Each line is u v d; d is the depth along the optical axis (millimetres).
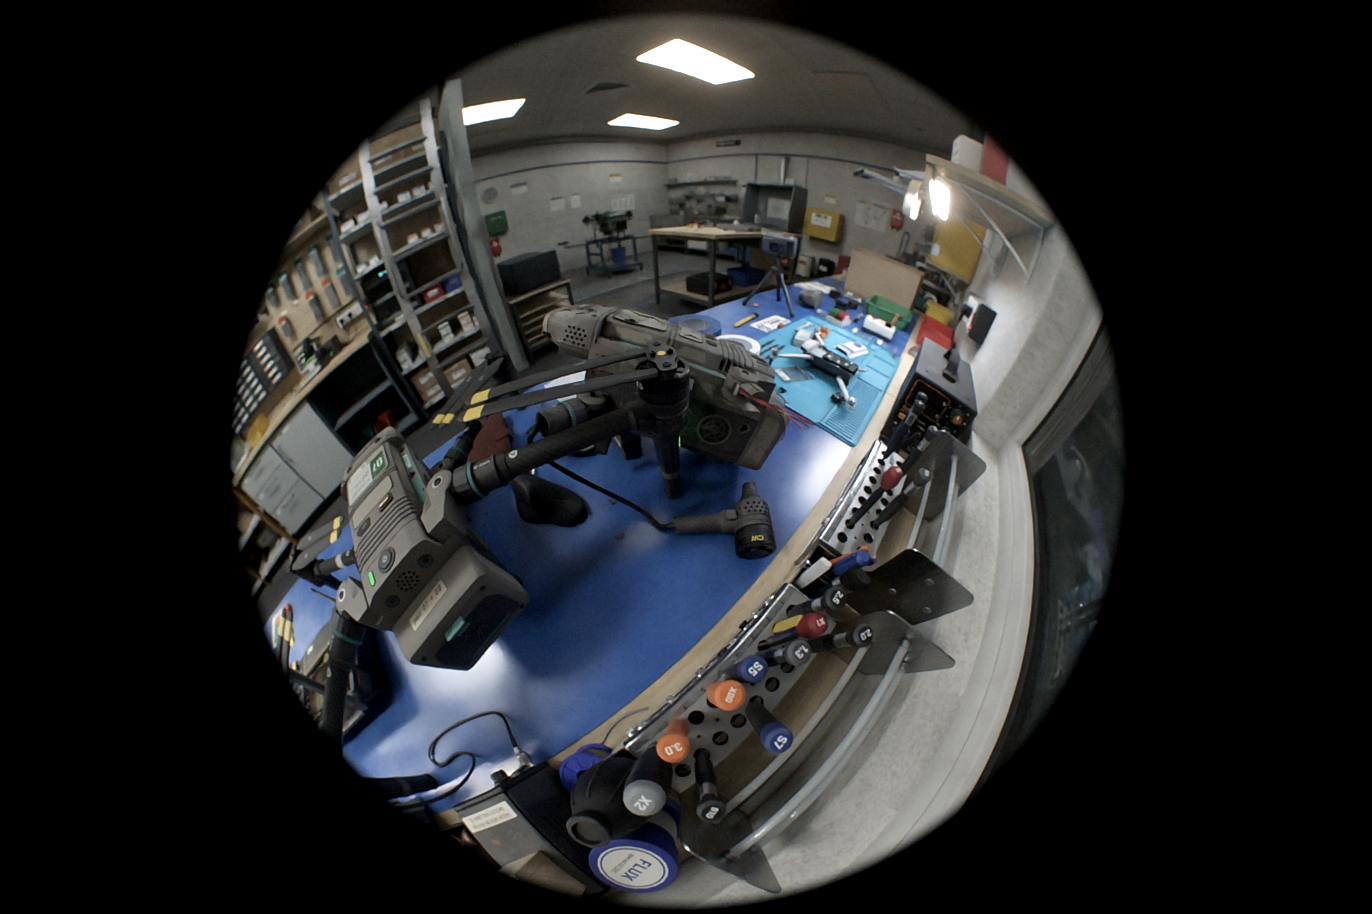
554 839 66
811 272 4114
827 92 998
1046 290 122
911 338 807
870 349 688
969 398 302
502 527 353
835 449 437
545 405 529
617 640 265
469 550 191
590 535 349
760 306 867
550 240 4043
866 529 259
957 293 880
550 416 253
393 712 148
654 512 371
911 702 132
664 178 4496
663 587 306
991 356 332
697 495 387
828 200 2963
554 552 333
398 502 172
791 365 601
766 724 108
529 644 254
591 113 1903
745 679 119
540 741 181
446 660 154
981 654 133
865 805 77
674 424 262
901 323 824
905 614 204
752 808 134
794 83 1005
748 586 303
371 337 1061
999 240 327
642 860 57
